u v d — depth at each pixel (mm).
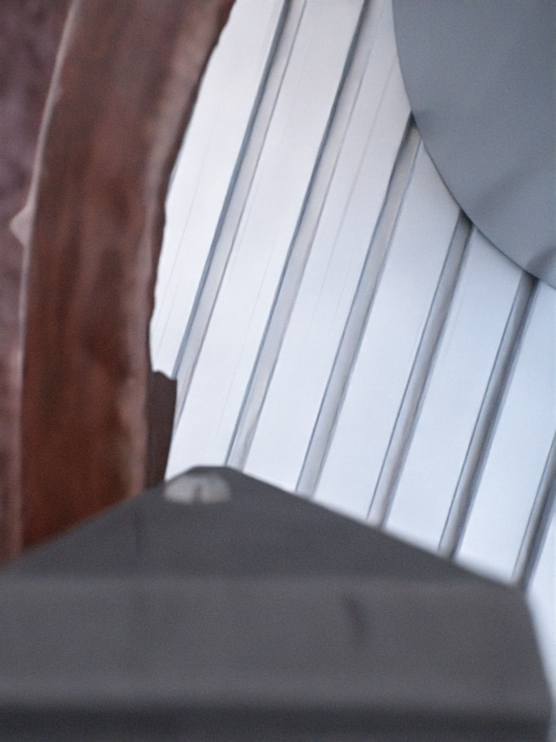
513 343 431
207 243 423
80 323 110
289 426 421
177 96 108
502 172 331
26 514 114
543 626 417
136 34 111
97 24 113
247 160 435
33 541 113
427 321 421
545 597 417
